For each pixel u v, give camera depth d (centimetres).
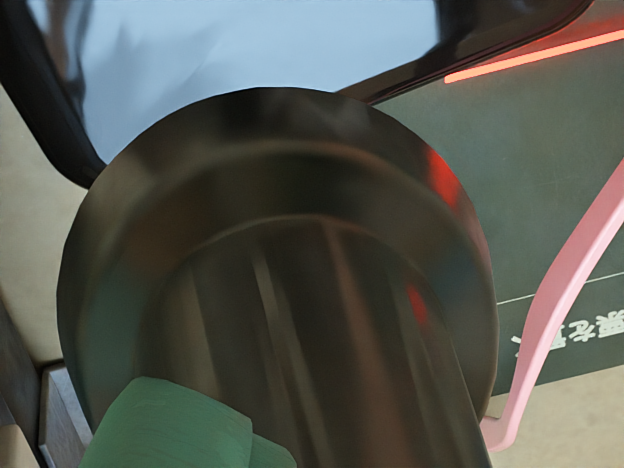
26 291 34.0
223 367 11.8
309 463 9.7
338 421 10.2
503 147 32.7
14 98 27.8
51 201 32.6
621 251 34.9
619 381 38.0
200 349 12.5
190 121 16.5
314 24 27.1
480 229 17.3
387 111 31.8
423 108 31.8
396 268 14.2
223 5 26.7
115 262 15.2
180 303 13.8
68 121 27.9
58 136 28.1
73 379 16.0
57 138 28.2
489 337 15.7
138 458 7.5
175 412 8.0
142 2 26.5
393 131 16.7
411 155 16.2
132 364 15.0
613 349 36.8
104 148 28.3
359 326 12.0
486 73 31.5
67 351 16.4
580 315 36.0
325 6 26.9
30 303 34.3
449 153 32.6
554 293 30.9
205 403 8.3
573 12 27.8
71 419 36.2
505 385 37.2
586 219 30.2
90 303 15.3
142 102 27.7
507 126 32.4
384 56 27.7
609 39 30.9
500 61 31.3
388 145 16.0
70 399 35.8
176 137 16.2
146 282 14.9
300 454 9.8
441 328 13.7
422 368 11.7
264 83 27.8
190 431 7.9
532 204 33.8
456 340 15.3
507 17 27.5
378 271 13.7
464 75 31.1
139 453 7.6
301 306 12.3
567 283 30.4
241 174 15.0
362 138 15.8
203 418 8.1
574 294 30.5
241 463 7.8
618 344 36.7
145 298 14.9
